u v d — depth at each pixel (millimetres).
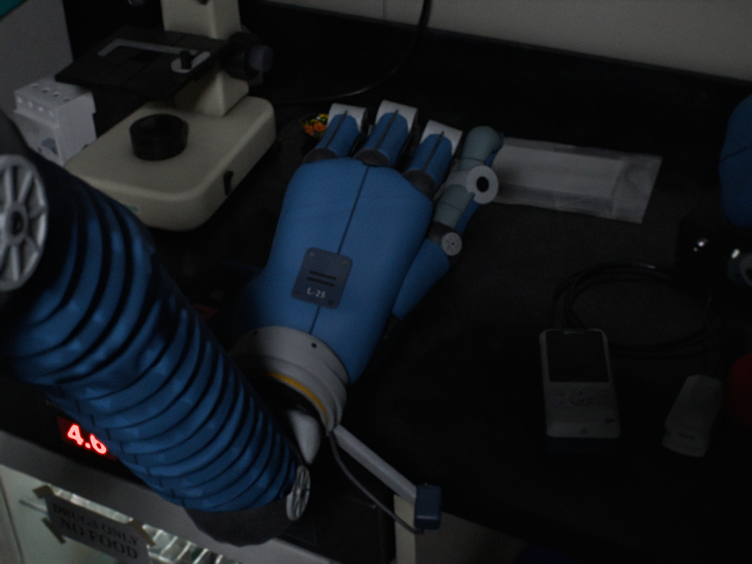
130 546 1230
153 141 1244
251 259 1188
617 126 1357
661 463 926
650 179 1261
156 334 571
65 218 478
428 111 1415
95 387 567
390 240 875
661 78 1308
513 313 1091
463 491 917
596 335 1009
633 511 888
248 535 776
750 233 1093
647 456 933
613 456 935
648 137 1332
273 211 1258
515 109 1405
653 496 899
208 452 665
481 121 1387
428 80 1459
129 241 538
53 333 493
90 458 1168
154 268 552
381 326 871
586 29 1344
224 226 1240
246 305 871
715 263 1120
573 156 1294
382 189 887
